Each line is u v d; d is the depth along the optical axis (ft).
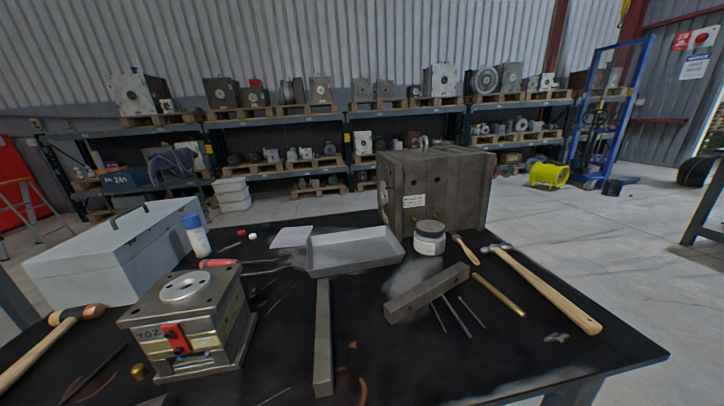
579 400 1.622
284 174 12.701
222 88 10.963
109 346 1.614
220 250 2.789
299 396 1.250
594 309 1.645
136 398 1.284
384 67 13.753
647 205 9.504
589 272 6.002
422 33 13.449
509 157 15.790
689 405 3.246
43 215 12.741
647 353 1.330
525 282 1.949
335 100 13.857
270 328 1.681
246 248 2.795
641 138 15.615
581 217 8.905
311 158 12.981
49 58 11.127
